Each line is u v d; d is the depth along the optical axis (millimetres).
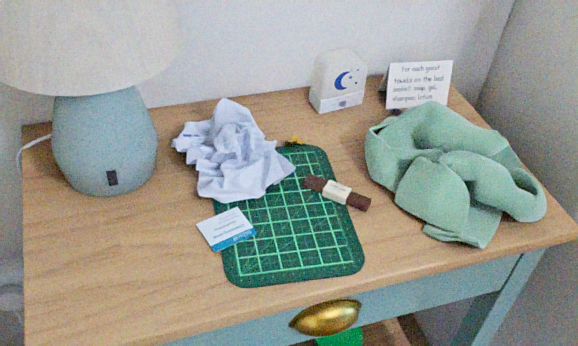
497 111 1080
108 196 746
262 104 916
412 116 823
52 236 699
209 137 848
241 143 797
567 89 908
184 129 826
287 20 868
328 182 776
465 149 799
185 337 680
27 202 735
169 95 893
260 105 914
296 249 707
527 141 1017
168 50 617
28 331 608
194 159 770
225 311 640
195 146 789
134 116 703
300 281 675
